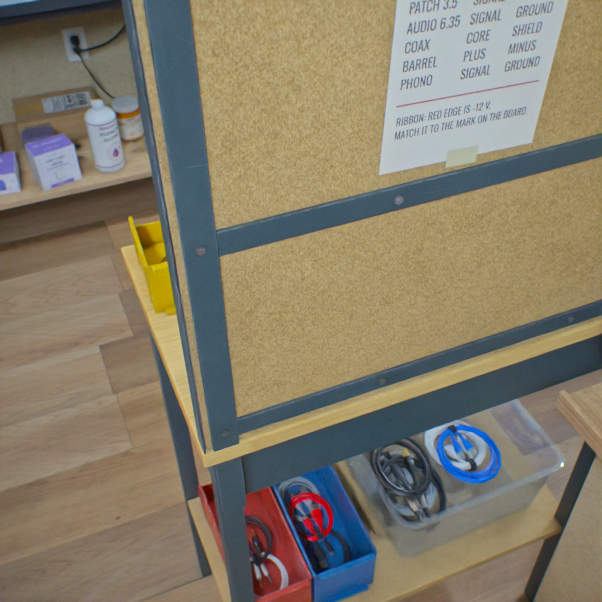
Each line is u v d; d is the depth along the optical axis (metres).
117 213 2.529
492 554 1.299
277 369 0.736
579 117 0.674
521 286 0.803
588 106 0.670
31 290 2.250
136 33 0.475
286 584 1.252
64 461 1.800
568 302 0.858
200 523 1.348
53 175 2.228
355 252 0.674
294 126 0.564
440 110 0.607
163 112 0.511
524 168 0.683
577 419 0.871
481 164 0.662
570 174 0.719
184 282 0.619
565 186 0.727
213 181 0.567
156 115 0.515
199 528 1.341
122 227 2.472
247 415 0.760
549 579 1.325
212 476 0.852
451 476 1.415
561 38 0.608
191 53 0.492
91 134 2.224
